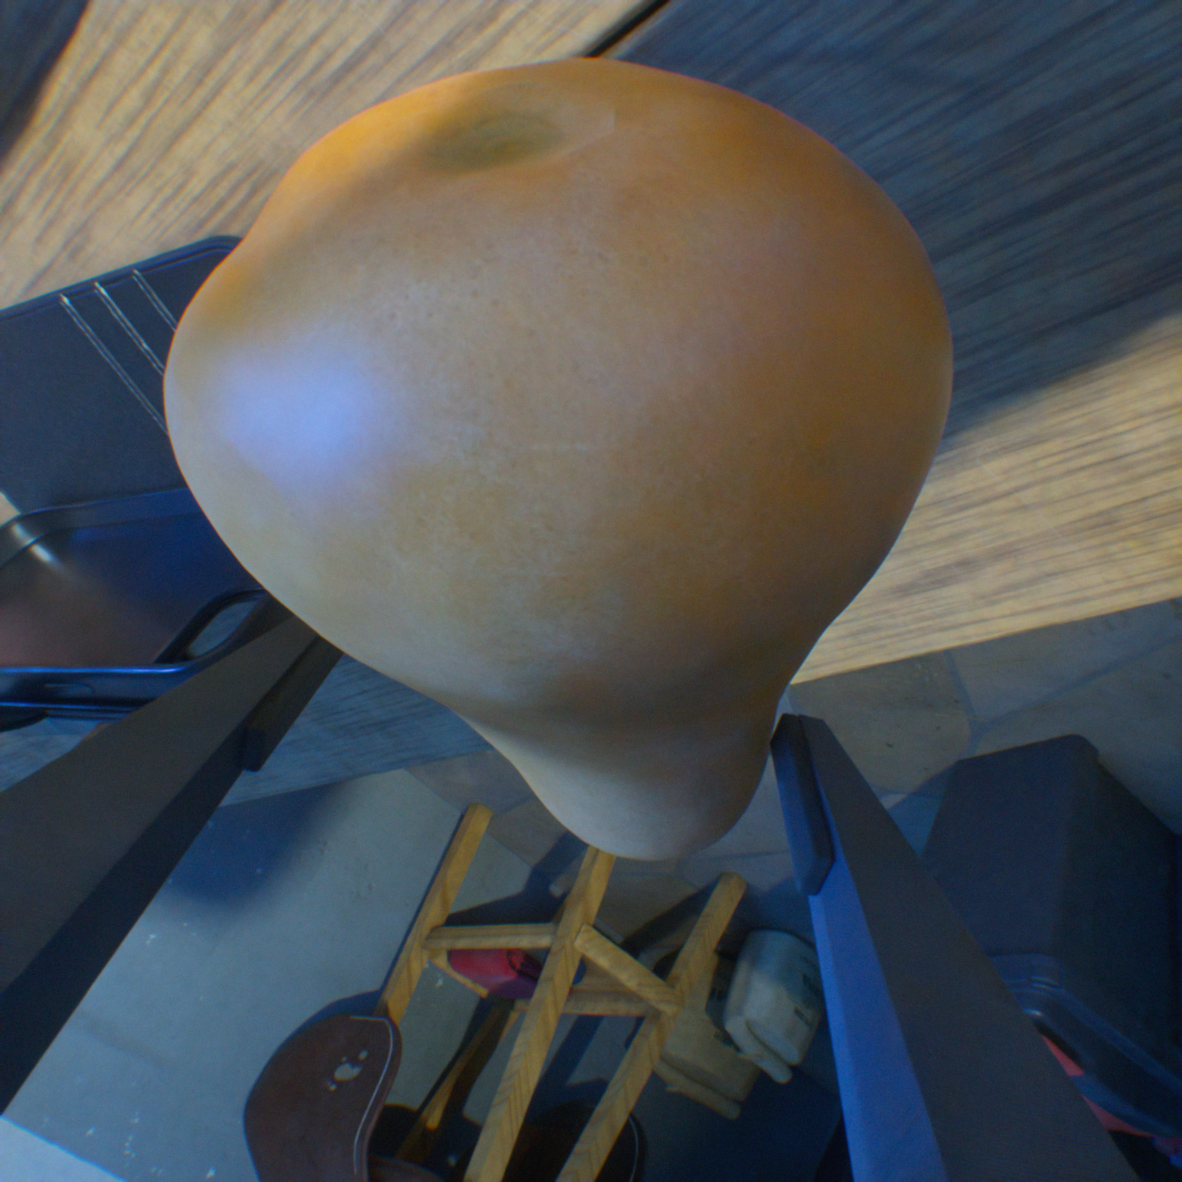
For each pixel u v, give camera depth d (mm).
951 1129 67
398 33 171
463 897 2251
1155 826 1497
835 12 146
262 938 1929
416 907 2167
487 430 68
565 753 111
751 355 69
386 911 2118
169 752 89
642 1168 1846
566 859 2301
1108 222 154
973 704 1480
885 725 1583
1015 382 179
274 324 74
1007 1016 80
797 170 76
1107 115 143
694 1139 2452
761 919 2188
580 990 2003
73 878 71
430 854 2232
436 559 73
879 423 75
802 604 81
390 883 2146
